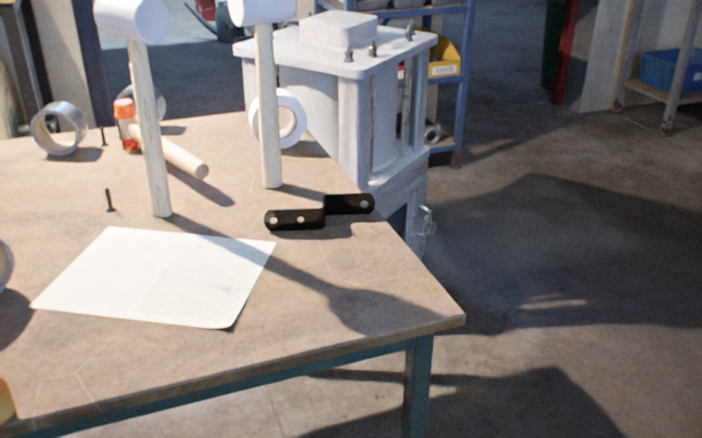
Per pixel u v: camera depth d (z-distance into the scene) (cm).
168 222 105.0
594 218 268.2
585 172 307.6
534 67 462.9
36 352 77.3
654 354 194.5
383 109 181.6
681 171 309.0
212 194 113.9
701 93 348.8
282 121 145.6
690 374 187.0
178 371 74.5
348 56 163.1
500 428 169.0
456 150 305.6
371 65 161.5
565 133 351.4
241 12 98.2
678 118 372.4
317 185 117.1
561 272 233.0
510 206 277.2
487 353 194.6
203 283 89.9
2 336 79.9
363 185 178.2
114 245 98.6
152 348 78.0
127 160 126.5
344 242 99.7
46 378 73.5
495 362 191.2
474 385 182.8
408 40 181.9
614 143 339.2
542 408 175.2
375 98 177.8
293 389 181.2
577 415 173.0
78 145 128.4
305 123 130.8
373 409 174.7
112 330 81.0
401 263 94.6
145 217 106.5
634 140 342.9
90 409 70.3
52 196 113.0
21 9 249.5
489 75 445.3
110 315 83.5
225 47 509.0
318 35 175.9
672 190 291.2
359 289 88.9
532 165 314.5
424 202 214.1
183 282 90.1
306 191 115.0
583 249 246.8
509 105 391.1
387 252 97.3
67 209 108.8
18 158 127.2
